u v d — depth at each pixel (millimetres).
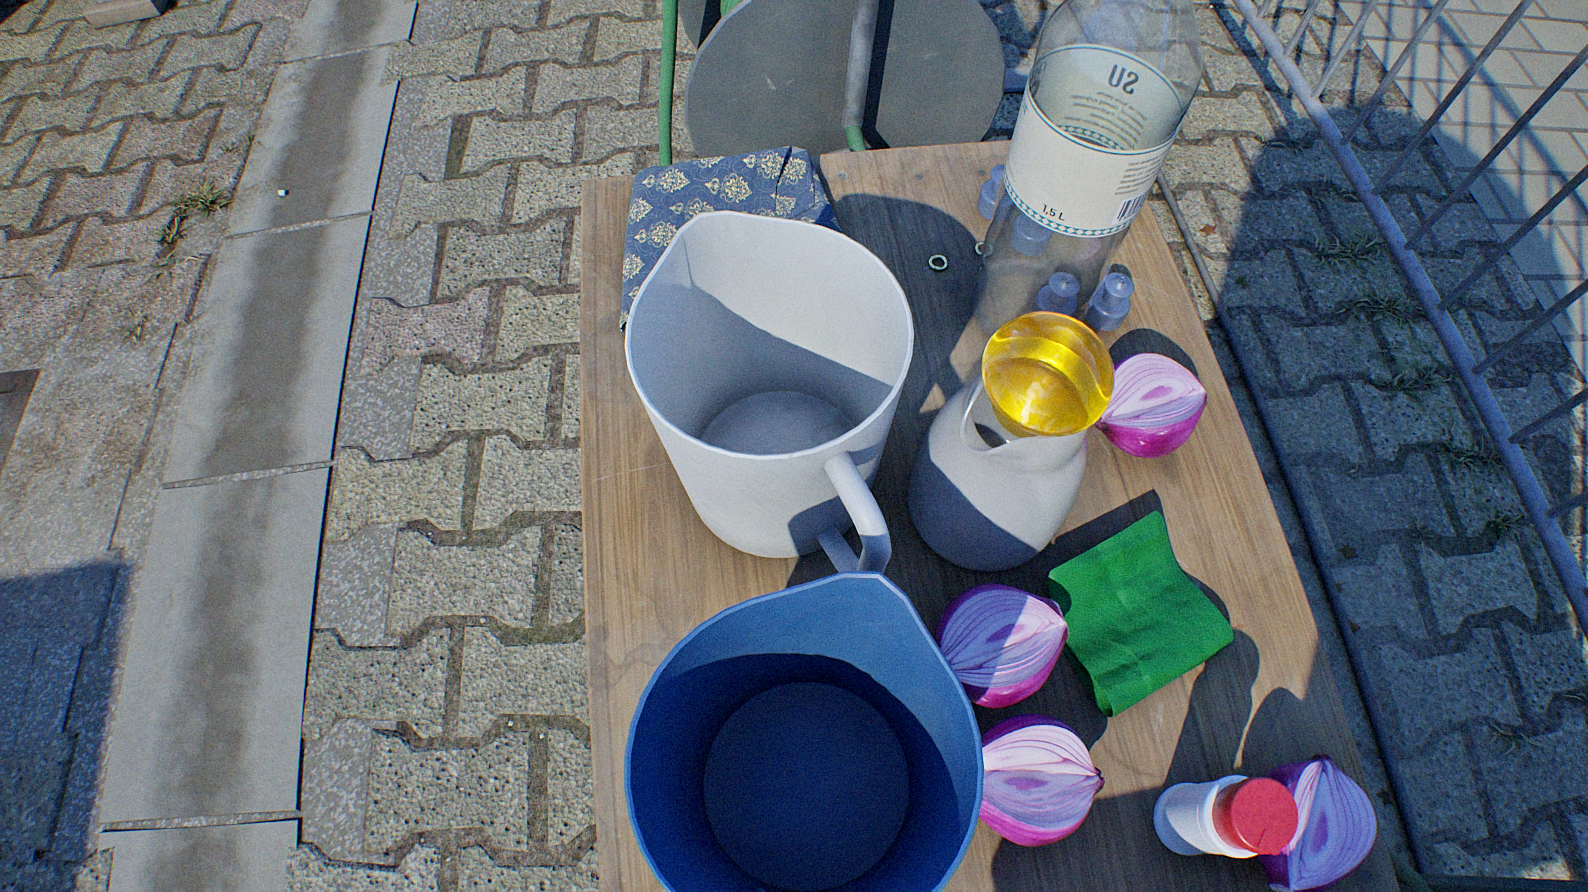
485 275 1284
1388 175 1167
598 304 601
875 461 443
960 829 306
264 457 1139
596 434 553
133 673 985
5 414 1157
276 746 955
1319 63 1590
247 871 887
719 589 507
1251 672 487
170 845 895
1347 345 1260
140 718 960
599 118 1446
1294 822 360
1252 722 474
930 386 574
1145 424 506
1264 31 1392
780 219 420
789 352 523
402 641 1027
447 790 941
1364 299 1298
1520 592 1074
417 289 1278
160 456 1137
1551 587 1076
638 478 539
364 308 1261
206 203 1345
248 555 1070
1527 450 1182
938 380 577
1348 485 1148
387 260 1305
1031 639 453
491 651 1020
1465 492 1146
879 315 437
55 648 995
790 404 561
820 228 418
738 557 517
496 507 1107
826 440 550
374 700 987
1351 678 1018
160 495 1102
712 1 898
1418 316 1295
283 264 1302
